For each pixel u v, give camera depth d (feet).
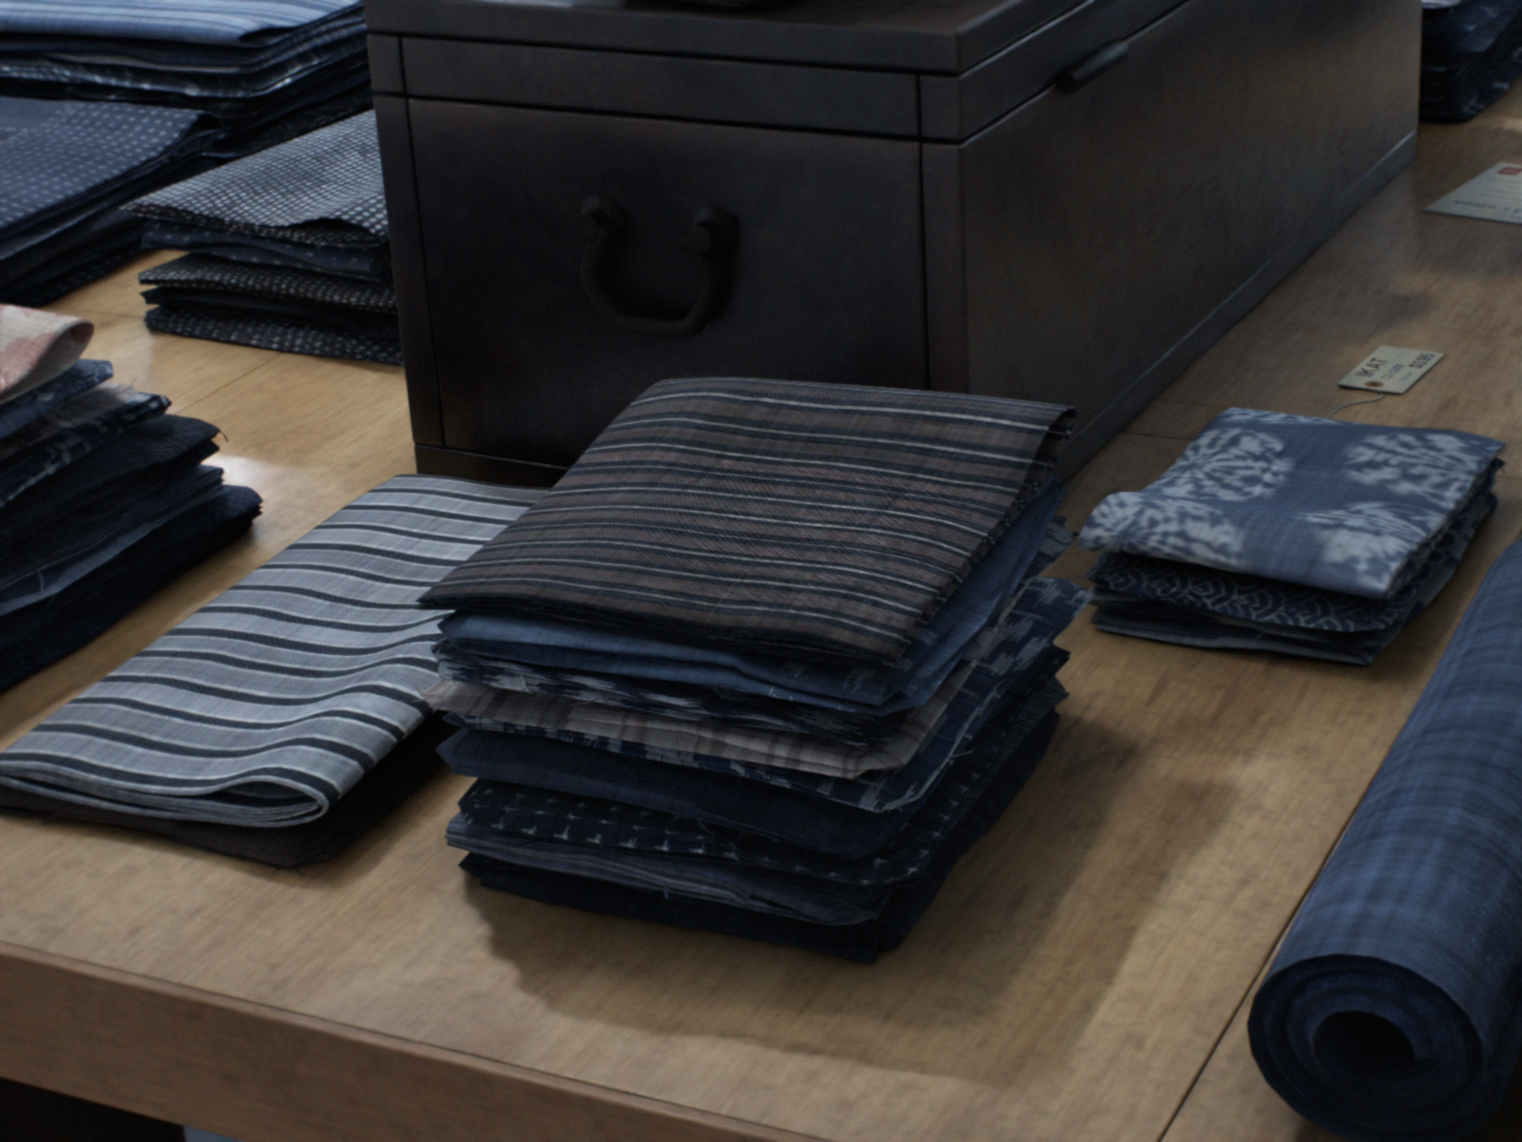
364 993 2.930
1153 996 2.839
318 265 4.729
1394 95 5.291
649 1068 2.774
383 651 3.488
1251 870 3.054
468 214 4.002
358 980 2.954
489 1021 2.868
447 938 3.022
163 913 3.105
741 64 3.695
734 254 3.814
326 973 2.971
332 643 3.562
